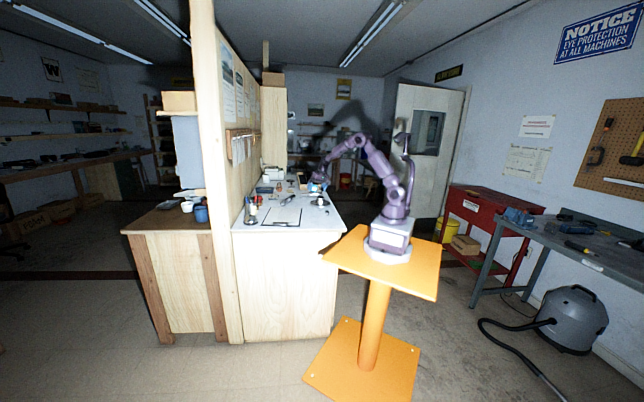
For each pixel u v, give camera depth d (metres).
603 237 1.333
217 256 1.264
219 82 1.001
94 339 1.453
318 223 1.359
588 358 1.436
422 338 1.613
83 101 3.957
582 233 1.368
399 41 2.998
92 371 1.253
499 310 1.885
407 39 2.910
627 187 1.326
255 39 3.166
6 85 2.748
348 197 5.008
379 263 1.017
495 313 1.851
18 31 2.716
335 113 5.397
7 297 1.729
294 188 2.105
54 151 3.450
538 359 1.440
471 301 1.897
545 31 1.795
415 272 0.958
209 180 1.116
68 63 3.616
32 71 3.058
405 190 0.991
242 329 1.486
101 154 3.677
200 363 1.364
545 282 1.849
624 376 1.308
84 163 3.271
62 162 2.996
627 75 1.314
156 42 3.269
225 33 2.957
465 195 2.196
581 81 1.568
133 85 4.645
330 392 1.234
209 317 1.441
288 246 1.311
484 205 1.964
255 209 1.400
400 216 1.005
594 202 1.516
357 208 4.335
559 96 1.724
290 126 5.374
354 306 1.913
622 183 1.291
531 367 1.359
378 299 1.159
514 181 2.152
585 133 1.561
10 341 1.373
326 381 1.293
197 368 1.332
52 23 2.344
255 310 1.443
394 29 2.643
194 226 1.241
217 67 0.965
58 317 1.593
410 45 3.109
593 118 1.508
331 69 4.712
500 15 2.062
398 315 1.826
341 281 2.232
